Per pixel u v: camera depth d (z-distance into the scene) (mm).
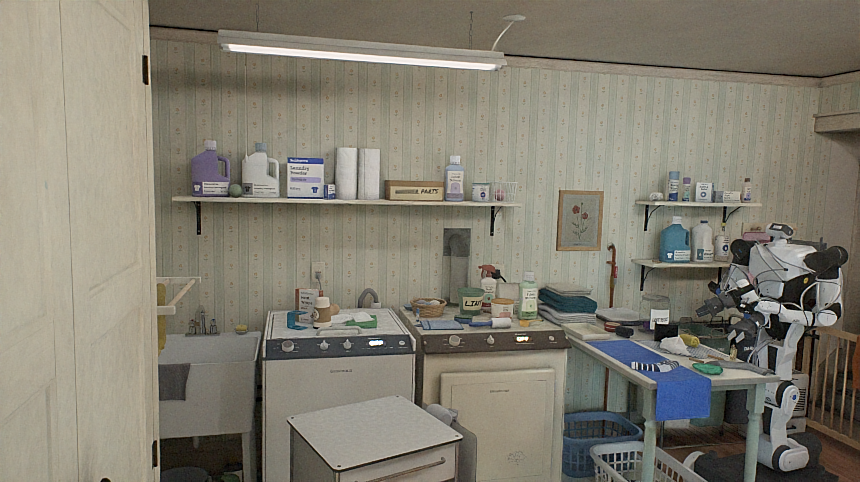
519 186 3633
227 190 3096
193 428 2679
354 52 2488
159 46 3092
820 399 4320
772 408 3125
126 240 1233
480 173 3566
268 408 2628
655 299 3256
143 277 1337
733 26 2815
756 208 4041
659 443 3594
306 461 1920
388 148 3422
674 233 3707
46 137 809
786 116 4013
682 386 2512
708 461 3266
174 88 3130
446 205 3539
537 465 2944
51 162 825
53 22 836
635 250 3865
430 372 2811
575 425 3767
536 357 2930
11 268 728
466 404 2820
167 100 3128
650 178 3832
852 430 4000
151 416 1421
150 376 1408
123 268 1211
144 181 1347
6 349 698
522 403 2888
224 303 3308
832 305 2866
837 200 4184
